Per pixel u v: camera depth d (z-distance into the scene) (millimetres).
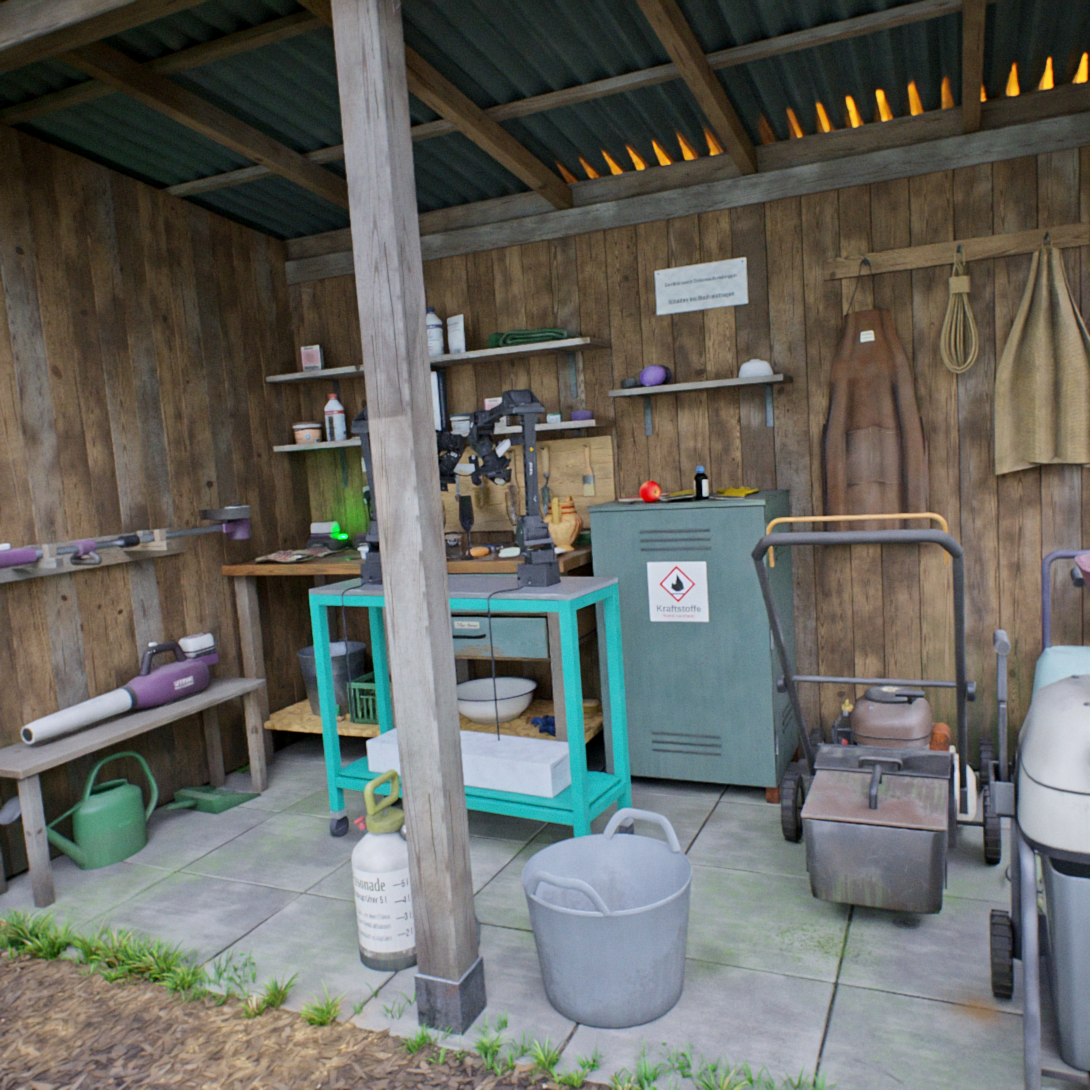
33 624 2962
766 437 3355
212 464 3686
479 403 3817
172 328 3511
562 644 2495
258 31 2451
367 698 3780
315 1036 1974
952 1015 1897
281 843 3006
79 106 2900
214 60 2574
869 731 2743
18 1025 2092
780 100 2997
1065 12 2507
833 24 2510
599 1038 1903
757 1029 1896
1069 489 2981
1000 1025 1855
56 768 3028
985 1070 1729
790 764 3397
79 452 3130
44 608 2999
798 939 2221
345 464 4120
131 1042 2001
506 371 3748
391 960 2204
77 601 3115
